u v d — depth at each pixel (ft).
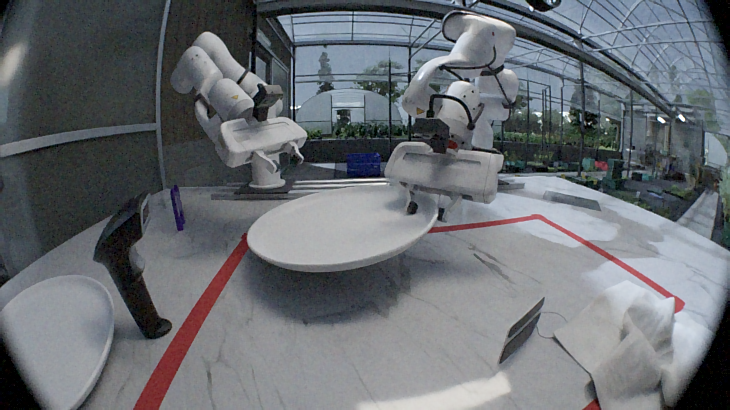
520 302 0.831
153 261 1.095
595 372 0.313
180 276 1.016
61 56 1.258
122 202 3.127
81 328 0.390
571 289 0.804
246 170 10.217
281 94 1.394
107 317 0.527
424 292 1.010
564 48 9.082
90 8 1.441
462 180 1.167
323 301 0.969
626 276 0.705
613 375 0.252
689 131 12.981
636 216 1.346
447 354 0.650
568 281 0.868
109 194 2.779
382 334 0.778
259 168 2.427
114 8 2.062
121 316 0.606
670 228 0.890
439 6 8.502
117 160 3.008
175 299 0.836
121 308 0.650
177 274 1.027
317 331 0.792
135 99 3.376
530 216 1.760
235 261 1.239
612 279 0.742
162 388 0.388
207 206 2.140
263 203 2.273
